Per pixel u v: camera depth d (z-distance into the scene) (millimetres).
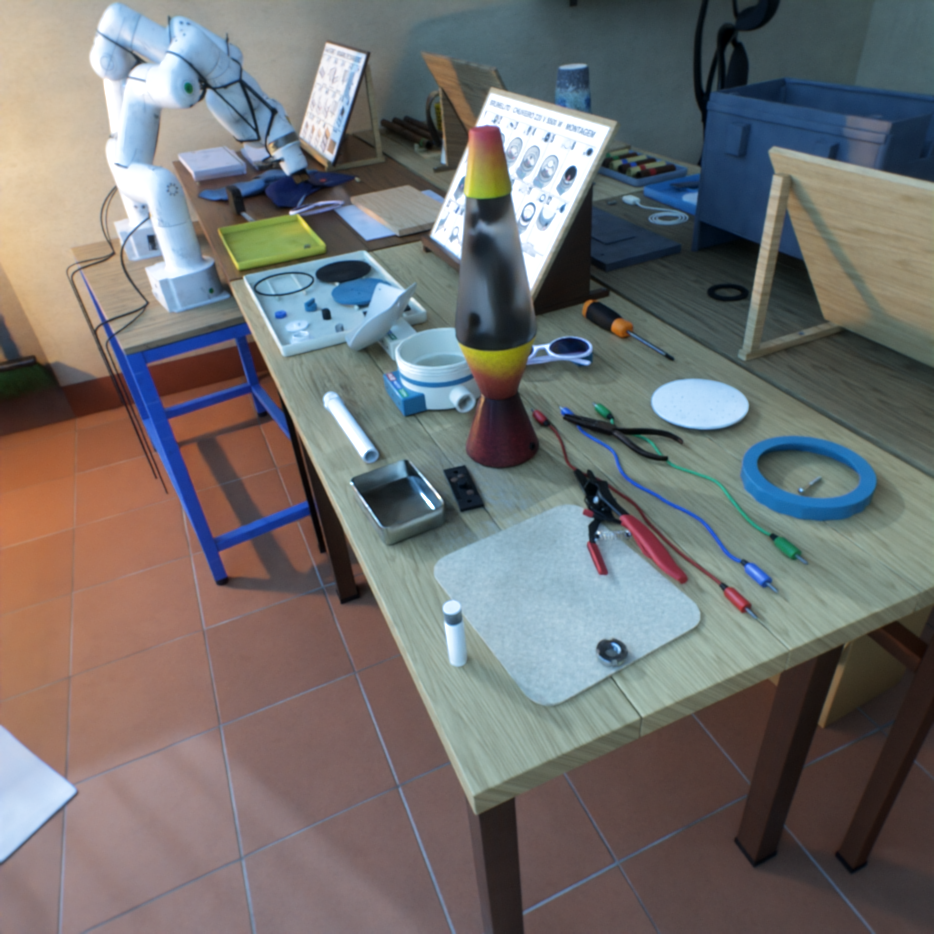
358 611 1780
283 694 1598
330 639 1715
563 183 1156
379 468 839
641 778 1379
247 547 2009
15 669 1720
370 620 1753
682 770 1386
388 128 2433
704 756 1406
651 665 619
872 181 780
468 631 665
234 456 2386
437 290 1332
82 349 2563
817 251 967
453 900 1232
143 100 1539
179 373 2742
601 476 839
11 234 2306
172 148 2357
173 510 2172
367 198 1796
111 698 1628
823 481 801
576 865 1262
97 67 1712
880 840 1264
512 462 863
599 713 585
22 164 2226
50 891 1303
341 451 923
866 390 944
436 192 1858
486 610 679
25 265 2364
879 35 3151
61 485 2324
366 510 792
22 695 1657
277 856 1315
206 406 2448
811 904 1191
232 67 1554
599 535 728
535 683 609
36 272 2386
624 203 1662
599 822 1318
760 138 1165
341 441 942
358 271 1403
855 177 797
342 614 1776
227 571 1936
